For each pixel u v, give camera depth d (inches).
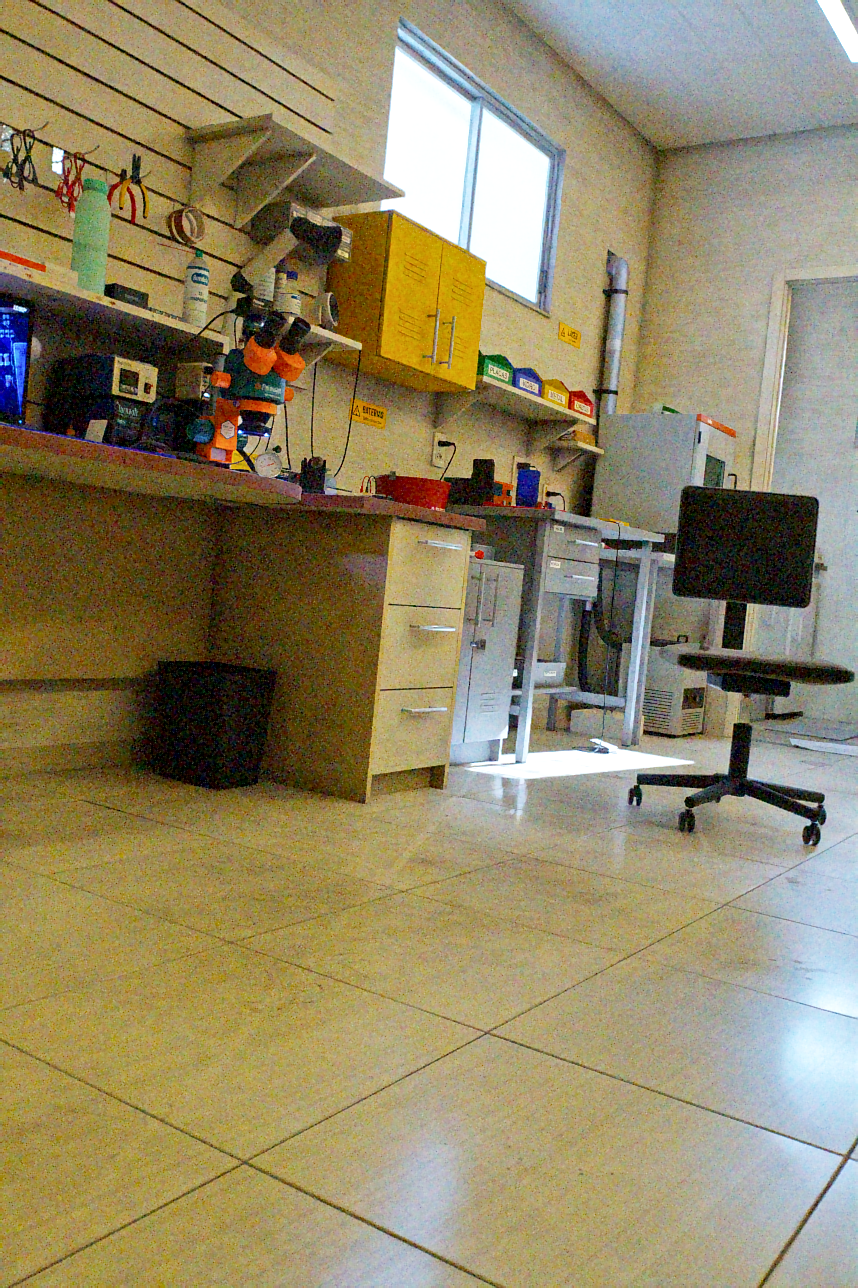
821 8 157.25
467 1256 37.71
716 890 90.95
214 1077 49.19
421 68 155.00
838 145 194.13
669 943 75.45
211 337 107.60
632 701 176.51
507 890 84.98
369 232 135.04
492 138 169.28
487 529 153.46
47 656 107.32
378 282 134.22
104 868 80.33
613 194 199.55
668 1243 39.62
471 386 151.05
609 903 84.03
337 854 90.90
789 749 194.51
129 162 111.58
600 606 207.22
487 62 162.58
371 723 112.04
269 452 99.52
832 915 86.53
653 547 188.18
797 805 113.76
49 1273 34.71
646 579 175.74
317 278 136.46
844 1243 40.64
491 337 171.54
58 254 106.03
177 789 110.54
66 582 108.20
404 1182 42.05
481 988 63.45
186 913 71.85
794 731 223.78
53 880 76.18
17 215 101.98
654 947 74.25
